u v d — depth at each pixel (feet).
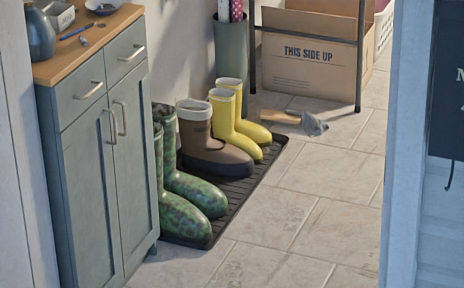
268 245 10.838
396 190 6.443
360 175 12.024
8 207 7.745
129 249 9.947
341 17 12.974
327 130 12.967
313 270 10.449
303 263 10.554
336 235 10.977
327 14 13.033
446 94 5.742
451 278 6.693
